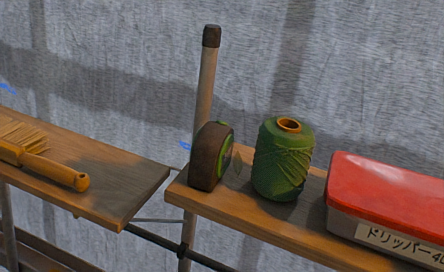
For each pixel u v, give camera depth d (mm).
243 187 451
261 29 677
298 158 400
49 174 533
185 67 783
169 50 782
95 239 1058
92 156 615
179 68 790
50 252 1080
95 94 890
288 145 395
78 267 1046
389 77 615
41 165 540
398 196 385
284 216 412
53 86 948
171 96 819
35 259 1081
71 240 1113
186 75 788
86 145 642
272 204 428
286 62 682
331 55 643
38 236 1174
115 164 601
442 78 587
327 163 703
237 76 724
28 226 1172
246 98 731
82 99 913
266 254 842
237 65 717
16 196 1167
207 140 427
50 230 1138
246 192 443
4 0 913
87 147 637
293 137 399
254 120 740
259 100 722
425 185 407
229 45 717
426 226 345
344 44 625
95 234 1052
